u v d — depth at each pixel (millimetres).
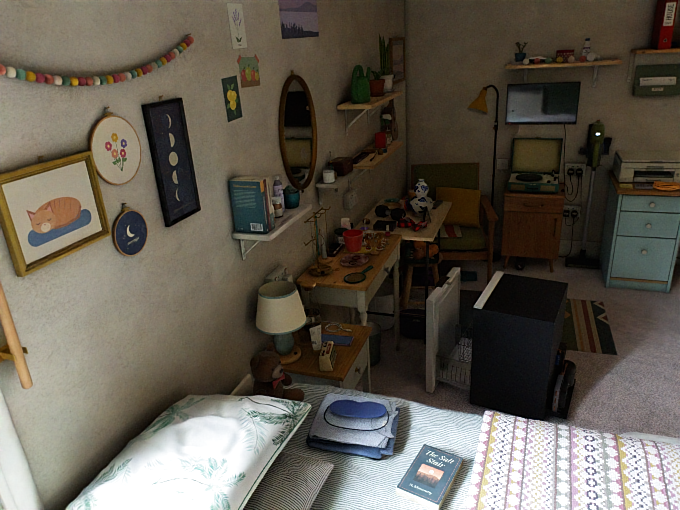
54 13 1180
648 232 3577
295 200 2182
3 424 1116
